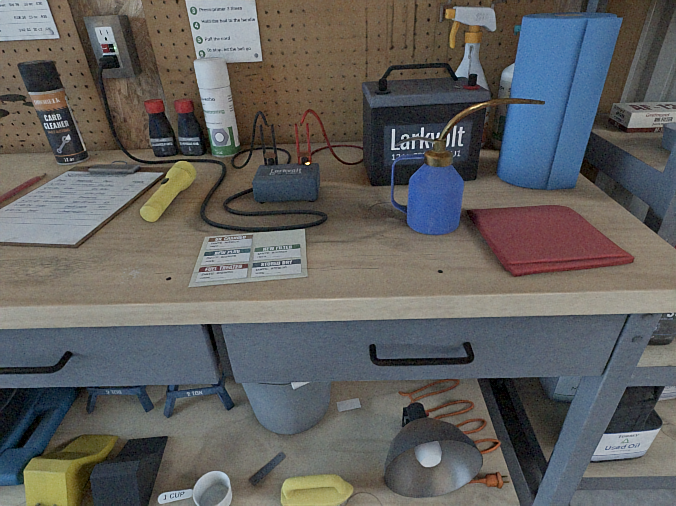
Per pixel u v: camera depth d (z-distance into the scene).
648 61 1.067
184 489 0.997
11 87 0.940
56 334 0.576
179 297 0.512
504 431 1.113
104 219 0.688
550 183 0.719
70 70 0.920
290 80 0.929
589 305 0.501
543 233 0.586
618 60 0.925
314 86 0.935
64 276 0.560
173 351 0.592
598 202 0.681
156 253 0.600
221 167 0.881
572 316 0.552
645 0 0.864
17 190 0.805
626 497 1.134
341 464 1.035
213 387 1.156
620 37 0.900
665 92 1.097
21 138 1.002
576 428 0.693
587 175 1.069
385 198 0.724
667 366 0.846
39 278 0.558
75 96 0.950
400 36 0.881
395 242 0.601
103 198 0.759
